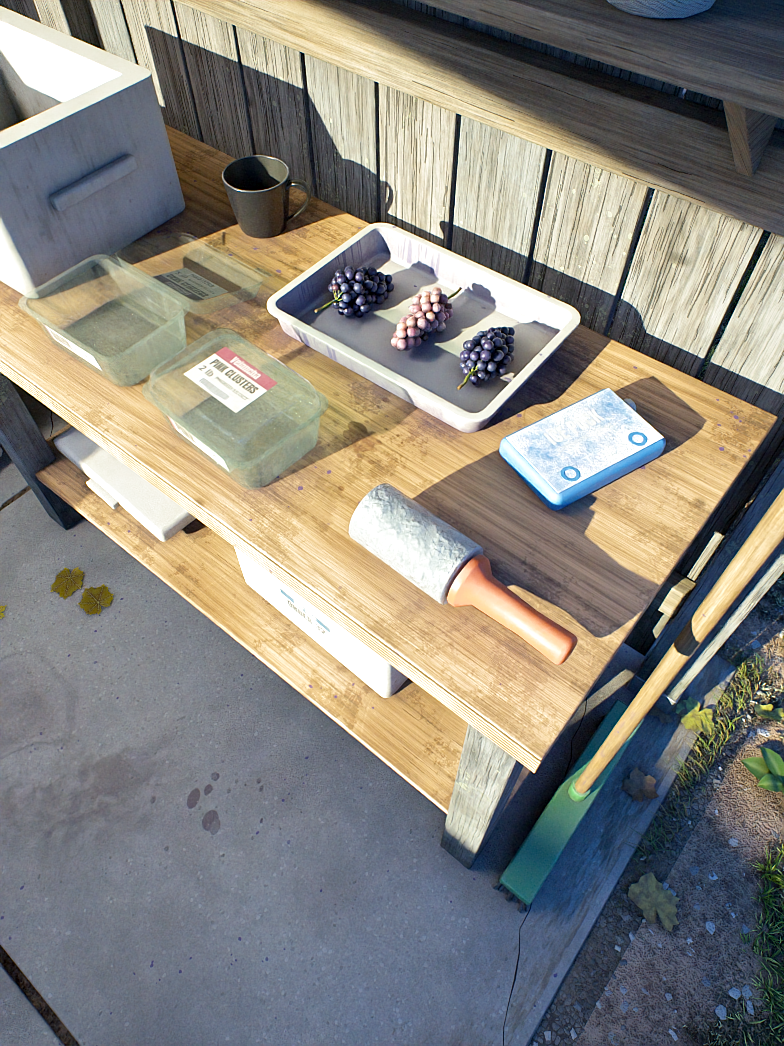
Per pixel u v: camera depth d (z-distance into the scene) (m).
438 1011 1.273
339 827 1.444
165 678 1.626
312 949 1.326
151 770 1.509
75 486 1.661
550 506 0.820
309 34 1.047
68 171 0.986
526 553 0.798
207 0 1.131
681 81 0.530
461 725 1.338
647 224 0.946
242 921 1.351
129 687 1.614
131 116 1.021
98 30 1.413
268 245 1.126
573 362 0.974
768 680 1.625
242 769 1.510
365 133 1.149
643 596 0.767
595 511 0.831
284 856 1.414
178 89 1.371
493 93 0.922
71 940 1.336
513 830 1.441
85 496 1.644
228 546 1.566
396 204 1.201
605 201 0.962
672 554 0.797
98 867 1.405
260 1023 1.264
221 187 1.218
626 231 0.971
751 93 0.507
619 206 0.954
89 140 0.989
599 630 0.744
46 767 1.514
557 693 0.705
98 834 1.439
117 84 0.998
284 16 1.056
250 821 1.451
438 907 1.364
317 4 1.007
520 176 1.020
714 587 0.768
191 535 1.583
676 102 0.816
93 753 1.530
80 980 1.301
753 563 0.700
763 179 0.788
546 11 0.560
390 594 0.768
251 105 1.272
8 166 0.921
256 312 1.034
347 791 1.484
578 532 0.814
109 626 1.701
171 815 1.458
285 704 1.590
